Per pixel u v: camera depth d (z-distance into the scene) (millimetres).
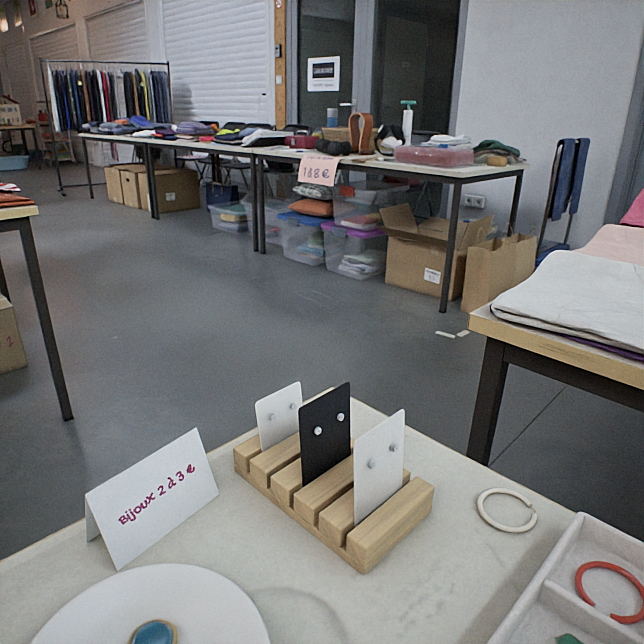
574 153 2982
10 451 1485
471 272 2522
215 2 5374
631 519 1270
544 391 1875
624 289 692
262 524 326
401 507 311
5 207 1341
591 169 3171
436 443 410
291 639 253
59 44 8709
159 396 1799
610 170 3092
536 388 1896
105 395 1796
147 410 1714
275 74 4961
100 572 287
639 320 600
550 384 1925
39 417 1656
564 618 260
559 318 595
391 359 2101
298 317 2503
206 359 2071
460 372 2006
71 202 5412
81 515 1259
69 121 5737
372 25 4032
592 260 753
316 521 316
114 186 5300
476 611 269
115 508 290
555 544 312
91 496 280
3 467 1416
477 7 3383
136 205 5056
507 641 245
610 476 1429
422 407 1765
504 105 3457
